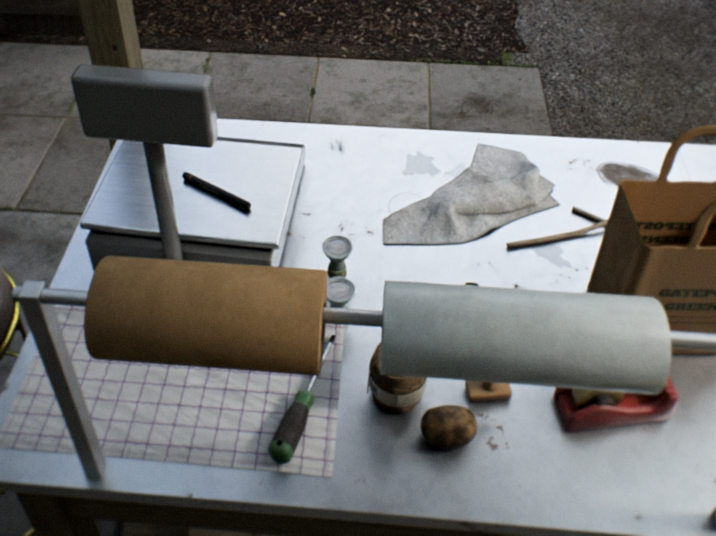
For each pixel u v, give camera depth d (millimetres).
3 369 2165
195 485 1014
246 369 778
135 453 1047
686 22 3584
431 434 1038
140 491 1008
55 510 1128
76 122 3008
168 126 1017
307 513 1003
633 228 1068
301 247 1333
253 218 1239
